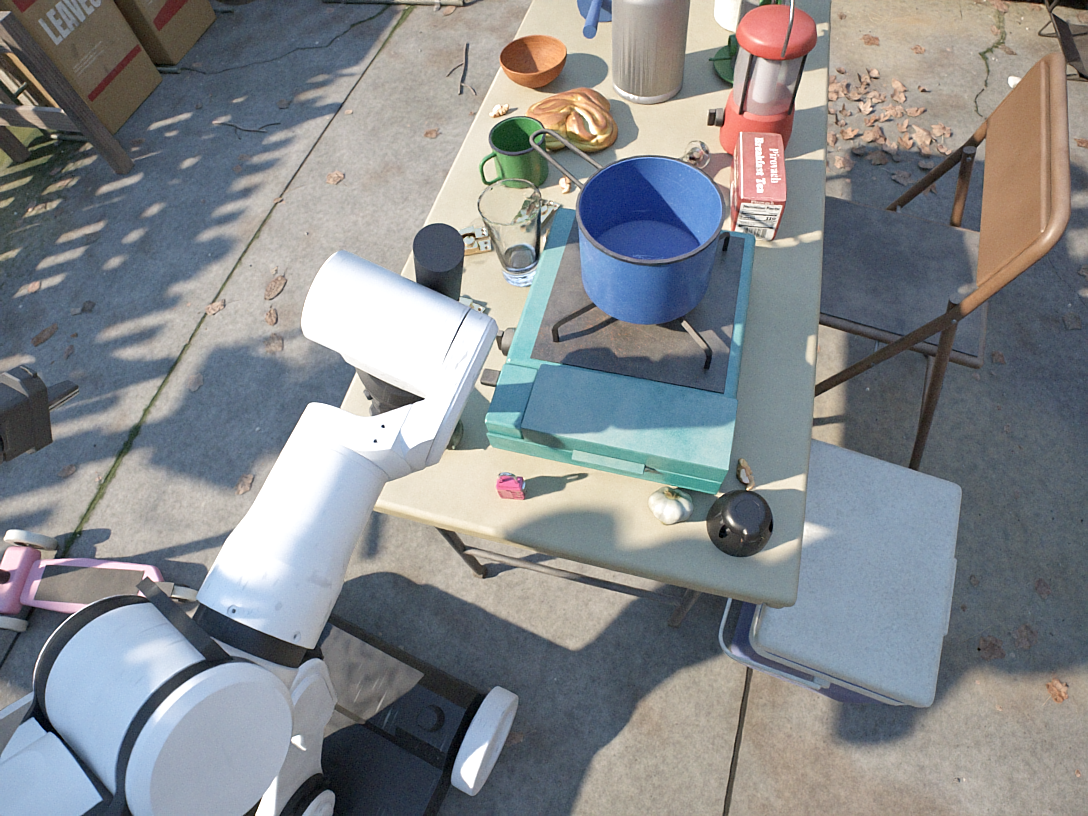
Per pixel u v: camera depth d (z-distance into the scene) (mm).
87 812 236
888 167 1848
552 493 719
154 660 265
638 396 664
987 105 1936
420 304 389
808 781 1143
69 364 1848
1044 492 1341
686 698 1240
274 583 313
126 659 269
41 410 721
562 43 1039
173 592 1378
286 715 283
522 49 1073
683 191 669
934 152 1859
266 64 2500
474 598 1384
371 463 357
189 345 1823
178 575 1484
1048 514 1317
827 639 961
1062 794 1076
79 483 1641
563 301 748
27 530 1590
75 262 2067
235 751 261
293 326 1807
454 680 1139
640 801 1162
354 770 1090
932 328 932
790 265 831
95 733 249
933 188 1779
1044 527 1305
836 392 1517
